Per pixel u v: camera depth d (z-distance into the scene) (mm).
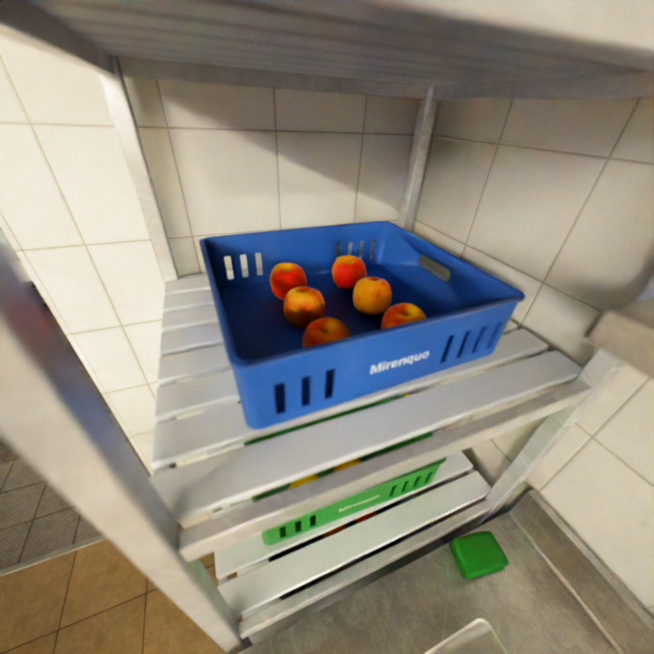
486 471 764
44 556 1301
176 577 271
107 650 1087
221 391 393
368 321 530
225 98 543
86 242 589
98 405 165
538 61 307
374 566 568
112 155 530
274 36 263
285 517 294
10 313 111
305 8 187
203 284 625
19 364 116
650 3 132
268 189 659
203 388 396
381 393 402
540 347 501
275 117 588
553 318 538
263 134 597
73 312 652
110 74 425
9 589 1209
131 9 207
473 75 430
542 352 506
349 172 704
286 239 601
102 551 1327
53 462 148
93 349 715
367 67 410
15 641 1094
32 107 463
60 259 589
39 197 525
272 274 547
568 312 513
